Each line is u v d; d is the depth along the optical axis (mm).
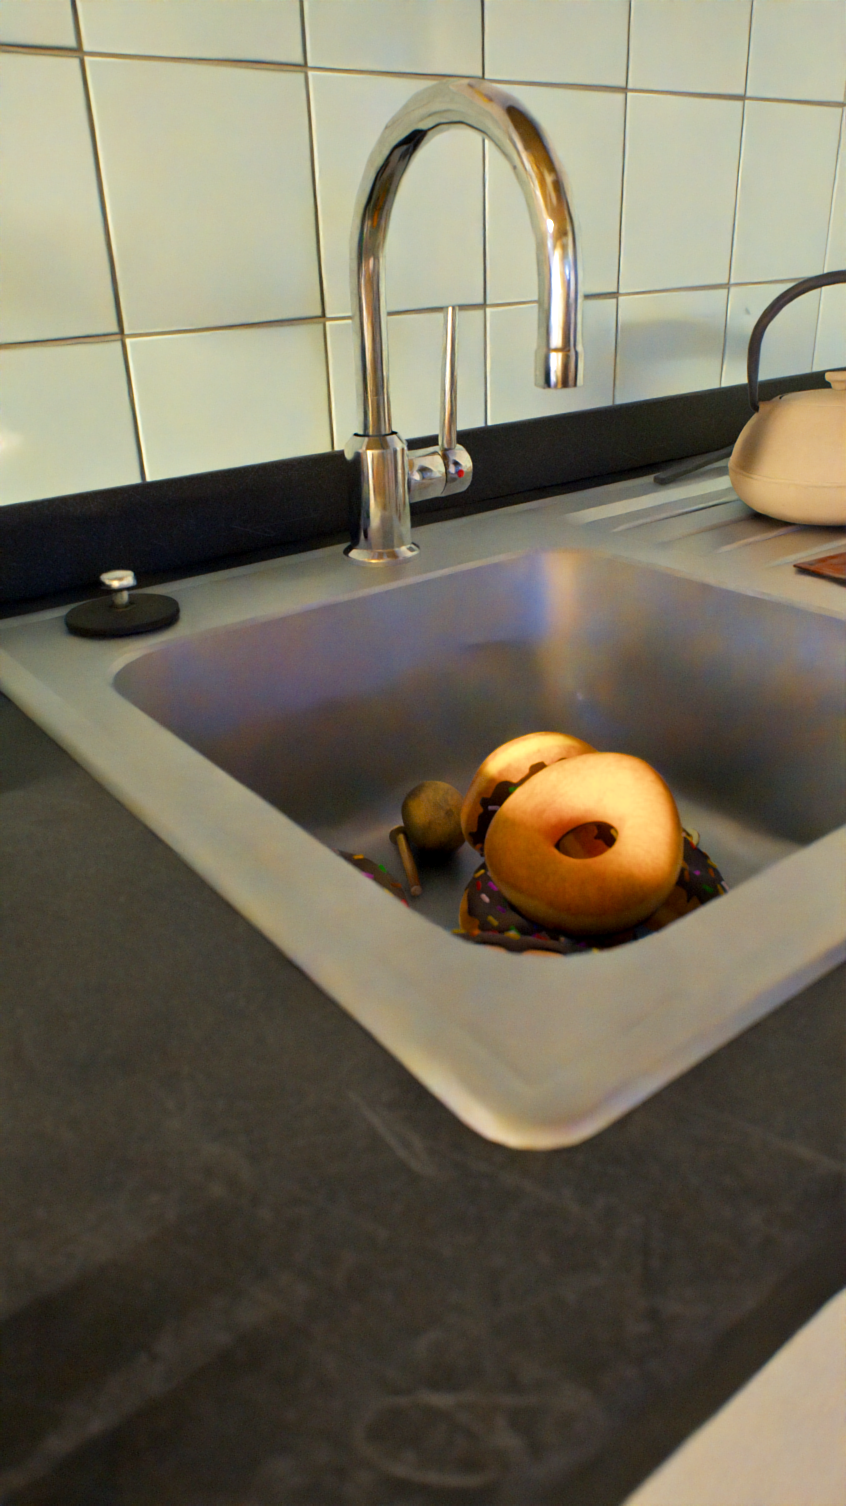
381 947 316
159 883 358
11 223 595
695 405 988
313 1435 189
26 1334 209
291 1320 210
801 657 603
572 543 729
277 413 734
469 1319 209
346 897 341
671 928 320
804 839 627
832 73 964
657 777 510
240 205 671
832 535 746
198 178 650
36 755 455
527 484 891
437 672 702
